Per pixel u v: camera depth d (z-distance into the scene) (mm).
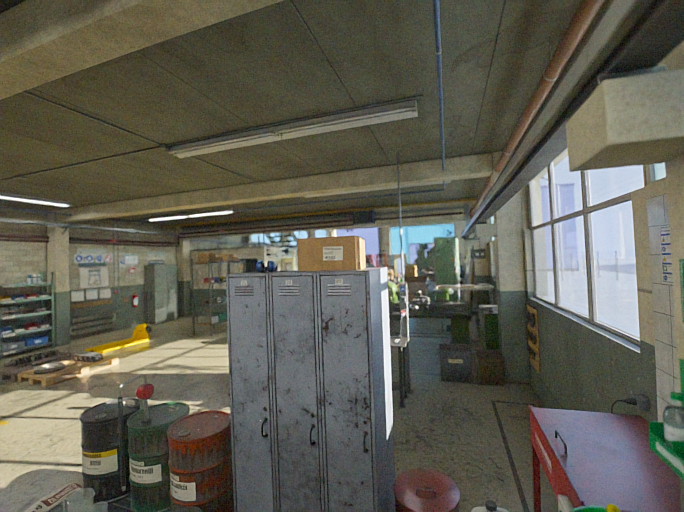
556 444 1500
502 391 4244
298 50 2256
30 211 7463
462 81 2734
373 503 1620
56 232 7681
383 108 3127
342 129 3670
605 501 1132
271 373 1816
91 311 8705
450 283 10887
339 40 2168
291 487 1767
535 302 4018
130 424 2098
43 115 3004
